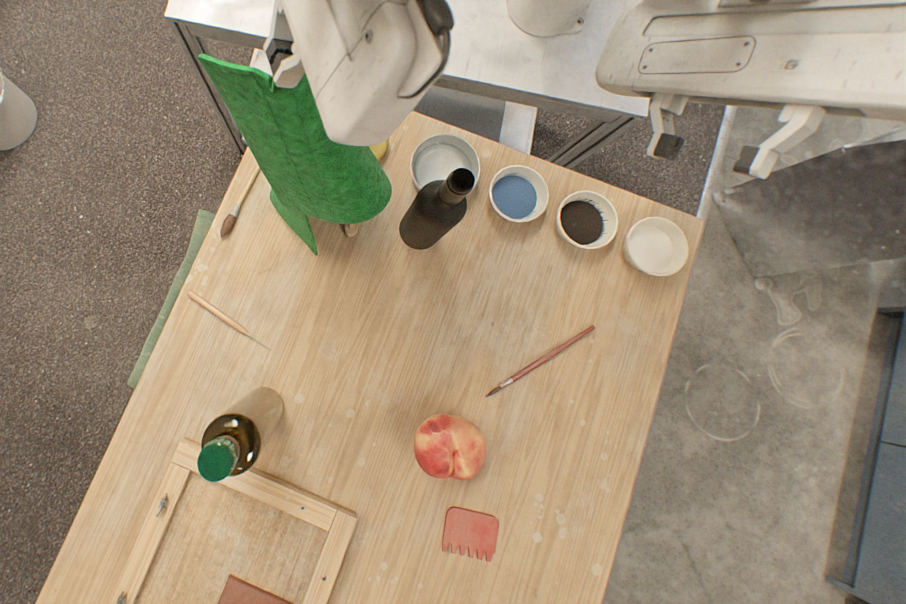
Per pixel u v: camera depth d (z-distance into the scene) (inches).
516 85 35.86
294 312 27.95
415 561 25.52
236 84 14.56
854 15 10.50
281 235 28.80
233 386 27.18
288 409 26.95
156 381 27.22
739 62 12.14
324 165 17.63
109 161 65.26
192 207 64.07
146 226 63.58
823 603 55.37
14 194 64.38
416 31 8.69
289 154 17.27
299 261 28.50
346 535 24.82
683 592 55.57
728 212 62.61
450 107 56.15
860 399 59.56
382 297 28.11
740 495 57.50
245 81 14.09
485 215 29.03
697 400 59.52
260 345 27.60
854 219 48.81
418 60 8.72
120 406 59.35
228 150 65.56
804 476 57.90
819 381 59.95
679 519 57.01
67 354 60.51
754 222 59.51
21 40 68.62
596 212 28.59
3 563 56.09
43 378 59.97
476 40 36.54
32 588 55.61
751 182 58.22
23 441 58.59
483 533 25.62
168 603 24.72
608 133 39.46
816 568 56.04
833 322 61.30
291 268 28.43
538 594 25.24
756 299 61.83
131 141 65.79
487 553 25.44
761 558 56.24
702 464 58.14
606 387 27.18
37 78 67.52
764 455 58.34
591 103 35.59
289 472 26.34
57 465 58.08
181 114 66.53
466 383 27.22
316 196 19.78
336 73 9.94
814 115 11.28
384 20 8.61
